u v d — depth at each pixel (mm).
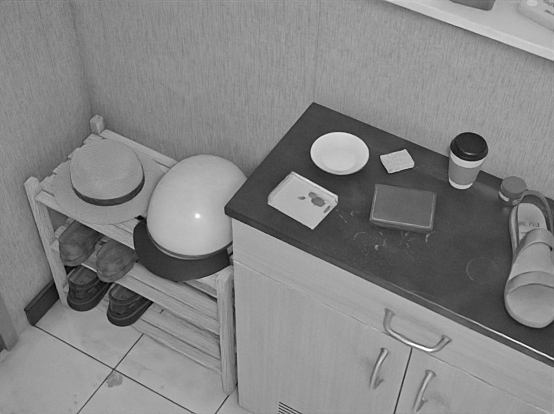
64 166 2217
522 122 1608
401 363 1740
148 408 2363
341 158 1719
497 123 1640
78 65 2185
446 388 1720
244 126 2034
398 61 1658
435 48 1591
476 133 1684
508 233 1623
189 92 2051
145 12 1932
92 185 2080
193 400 2379
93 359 2451
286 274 1728
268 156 1730
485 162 1725
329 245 1598
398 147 1751
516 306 1504
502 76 1558
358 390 1909
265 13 1747
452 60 1590
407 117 1747
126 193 2116
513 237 1593
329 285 1676
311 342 1867
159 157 2244
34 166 2206
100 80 2202
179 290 2234
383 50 1657
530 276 1499
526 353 1487
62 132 2248
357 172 1708
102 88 2222
